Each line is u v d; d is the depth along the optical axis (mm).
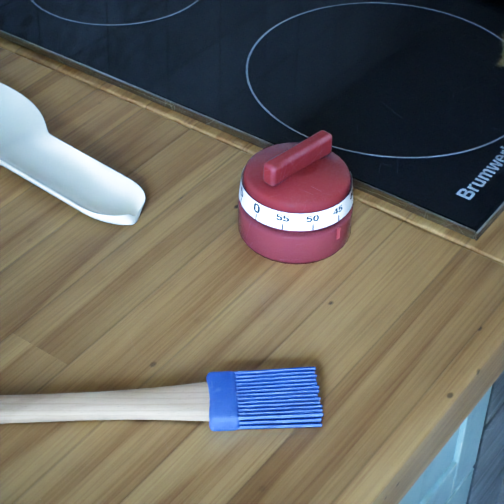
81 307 723
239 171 825
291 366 689
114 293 732
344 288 739
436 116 868
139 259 756
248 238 759
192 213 791
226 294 733
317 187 736
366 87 895
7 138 839
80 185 799
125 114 874
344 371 687
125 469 631
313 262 756
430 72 912
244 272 749
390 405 668
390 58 926
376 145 840
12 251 760
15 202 796
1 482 623
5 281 739
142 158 835
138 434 650
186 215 789
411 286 741
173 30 951
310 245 744
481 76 910
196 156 837
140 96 892
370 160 827
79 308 722
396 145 841
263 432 652
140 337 705
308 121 860
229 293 734
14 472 628
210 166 829
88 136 853
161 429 653
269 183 733
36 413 648
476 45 943
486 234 780
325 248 750
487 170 821
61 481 624
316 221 735
